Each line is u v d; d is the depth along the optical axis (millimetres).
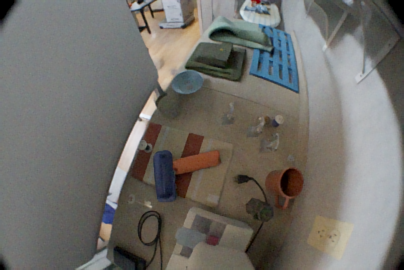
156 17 2394
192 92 433
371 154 99
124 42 302
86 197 339
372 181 84
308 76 392
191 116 441
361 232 66
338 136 207
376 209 56
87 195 343
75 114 247
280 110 427
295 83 442
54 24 74
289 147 389
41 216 141
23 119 96
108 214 1194
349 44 131
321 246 135
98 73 272
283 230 280
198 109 447
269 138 403
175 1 1410
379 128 82
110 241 334
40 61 93
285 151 387
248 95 451
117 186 1293
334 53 209
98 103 316
